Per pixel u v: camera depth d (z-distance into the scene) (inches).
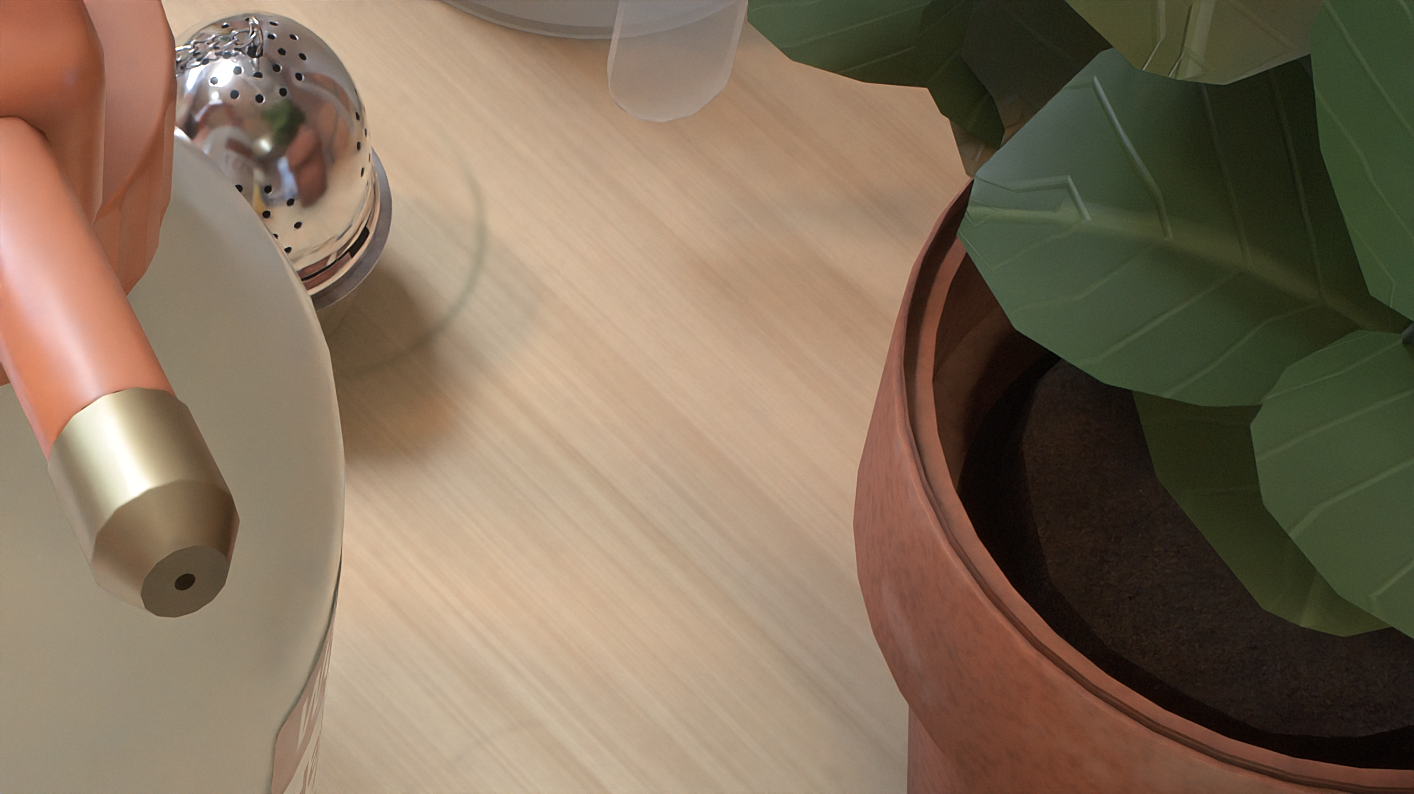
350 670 27.56
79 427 16.65
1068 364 24.51
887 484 23.51
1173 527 23.83
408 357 28.98
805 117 30.34
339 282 27.93
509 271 29.43
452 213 29.68
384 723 27.35
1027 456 24.14
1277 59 17.95
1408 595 17.10
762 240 29.71
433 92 30.27
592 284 29.41
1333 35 17.49
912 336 23.60
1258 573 19.35
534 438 28.66
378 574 27.98
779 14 21.94
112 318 17.04
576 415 28.79
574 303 29.31
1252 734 23.26
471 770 27.19
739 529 28.35
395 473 28.44
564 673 27.64
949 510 22.96
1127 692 22.39
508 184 29.86
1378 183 17.41
